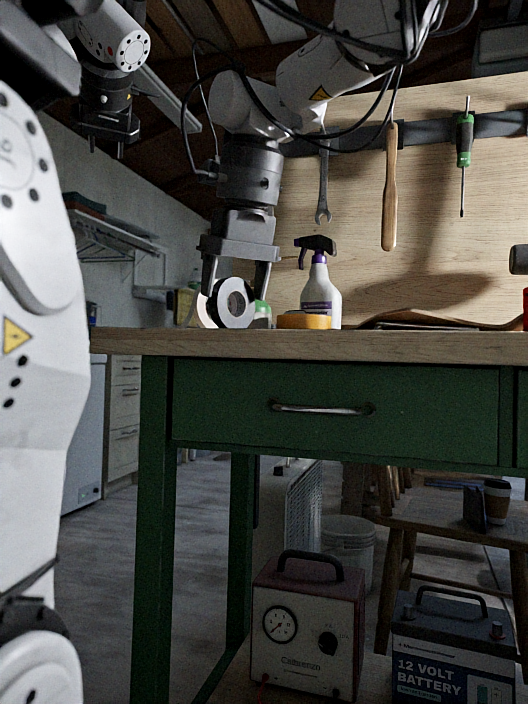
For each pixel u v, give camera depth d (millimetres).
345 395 681
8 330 316
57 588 1895
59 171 3411
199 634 1606
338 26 483
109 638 1576
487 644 873
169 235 4893
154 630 757
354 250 1160
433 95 1118
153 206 4593
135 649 765
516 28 2247
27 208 317
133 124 955
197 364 742
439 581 1632
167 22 2580
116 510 2815
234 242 715
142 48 789
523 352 571
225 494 3178
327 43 552
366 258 1152
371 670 1040
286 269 1204
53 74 364
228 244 711
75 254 367
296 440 699
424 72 4160
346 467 2232
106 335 720
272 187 706
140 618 764
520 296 1064
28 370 334
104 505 2902
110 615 1710
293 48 2691
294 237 1200
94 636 1586
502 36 2261
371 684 997
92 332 727
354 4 460
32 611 356
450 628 908
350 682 923
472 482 2586
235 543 1146
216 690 966
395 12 449
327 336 632
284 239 1207
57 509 392
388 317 684
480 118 1079
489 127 1074
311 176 1190
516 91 1072
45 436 373
